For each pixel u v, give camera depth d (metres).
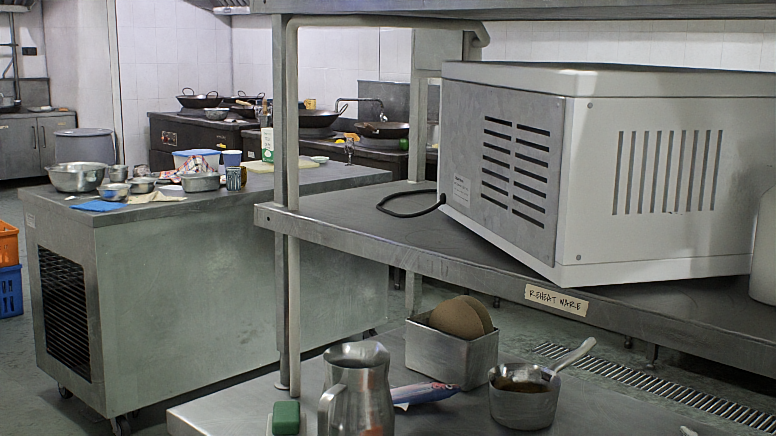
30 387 3.394
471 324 1.533
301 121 5.407
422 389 1.418
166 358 2.984
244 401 1.429
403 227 1.261
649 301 0.918
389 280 5.015
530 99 0.968
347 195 1.515
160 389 2.989
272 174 3.552
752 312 0.886
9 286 4.381
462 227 1.269
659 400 3.384
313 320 3.508
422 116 1.628
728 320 0.859
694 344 0.859
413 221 1.305
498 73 1.070
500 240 1.087
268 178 3.448
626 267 0.937
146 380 2.937
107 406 2.836
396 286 4.828
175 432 1.380
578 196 0.898
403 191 1.566
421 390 1.416
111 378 2.830
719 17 1.191
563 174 0.902
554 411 1.350
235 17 7.039
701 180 0.947
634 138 0.904
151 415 3.163
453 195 1.252
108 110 7.490
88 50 7.604
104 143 6.448
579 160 0.888
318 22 1.246
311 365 1.593
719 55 4.070
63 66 8.061
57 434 2.998
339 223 1.281
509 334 4.121
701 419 3.218
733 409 3.351
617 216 0.918
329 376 1.148
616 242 0.926
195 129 6.073
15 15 8.047
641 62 4.378
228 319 3.165
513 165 1.025
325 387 1.165
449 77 1.261
